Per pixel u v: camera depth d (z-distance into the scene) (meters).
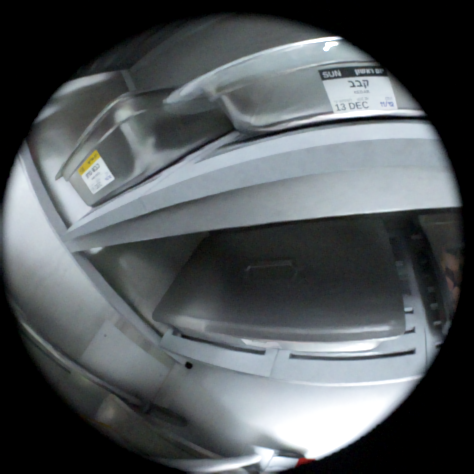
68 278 0.367
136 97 0.165
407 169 0.072
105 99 0.426
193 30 0.309
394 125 0.083
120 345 0.459
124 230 0.196
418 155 0.062
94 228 0.217
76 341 0.352
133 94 0.149
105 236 0.223
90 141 0.194
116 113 0.163
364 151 0.076
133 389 0.452
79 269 0.375
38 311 0.280
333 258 0.391
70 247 0.325
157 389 0.526
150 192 0.146
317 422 0.335
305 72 0.096
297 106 0.119
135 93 0.151
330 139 0.088
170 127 0.222
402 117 0.092
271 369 0.360
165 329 0.610
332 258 0.393
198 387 0.549
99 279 0.400
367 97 0.090
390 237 0.482
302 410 0.383
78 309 0.378
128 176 0.225
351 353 0.311
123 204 0.165
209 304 0.428
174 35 0.325
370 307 0.271
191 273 0.543
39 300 0.289
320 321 0.298
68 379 0.293
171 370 0.597
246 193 0.121
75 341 0.349
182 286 0.513
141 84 0.517
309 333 0.291
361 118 0.111
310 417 0.356
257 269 0.472
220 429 0.404
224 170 0.113
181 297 0.480
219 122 0.328
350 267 0.354
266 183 0.112
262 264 0.439
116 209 0.174
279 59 0.093
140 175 0.222
